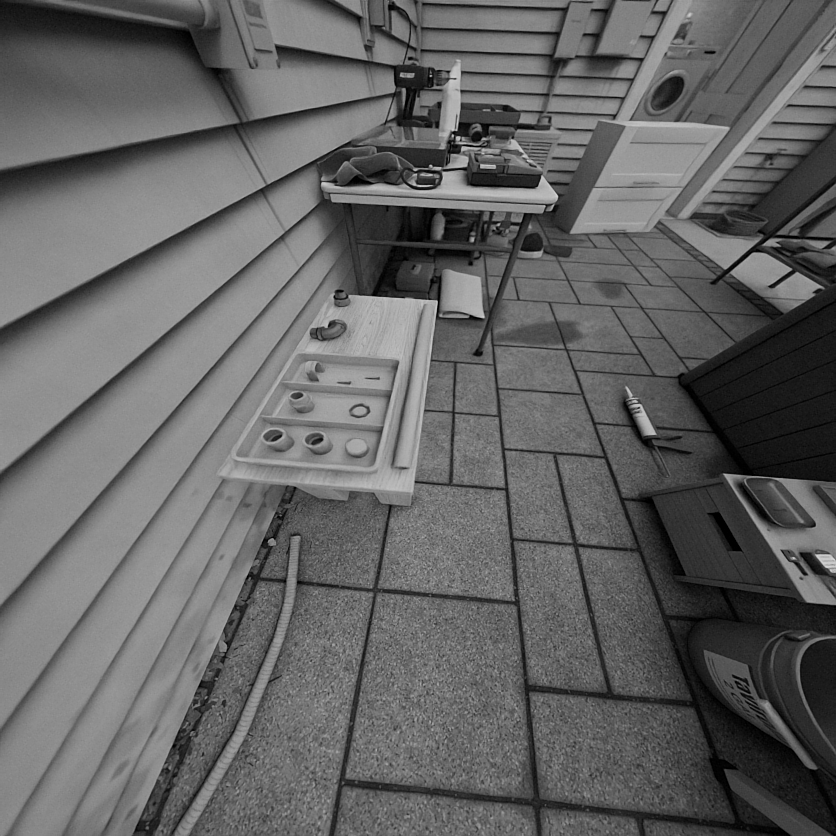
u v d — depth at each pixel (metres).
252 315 0.568
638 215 2.358
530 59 1.970
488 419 1.079
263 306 0.599
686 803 0.513
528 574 0.744
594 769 0.536
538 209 0.723
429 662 0.627
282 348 0.717
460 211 2.321
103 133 0.293
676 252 2.221
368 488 0.402
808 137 2.203
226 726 0.558
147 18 0.320
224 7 0.350
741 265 2.090
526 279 1.849
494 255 2.072
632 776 0.531
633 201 2.245
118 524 0.364
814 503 0.611
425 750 0.545
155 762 0.473
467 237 2.027
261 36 0.396
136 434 0.369
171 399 0.413
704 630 0.649
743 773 0.538
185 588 0.486
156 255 0.377
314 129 0.733
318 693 0.591
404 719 0.571
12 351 0.258
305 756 0.536
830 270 1.350
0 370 0.251
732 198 2.608
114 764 0.404
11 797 0.290
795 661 0.477
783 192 2.421
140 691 0.436
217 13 0.352
